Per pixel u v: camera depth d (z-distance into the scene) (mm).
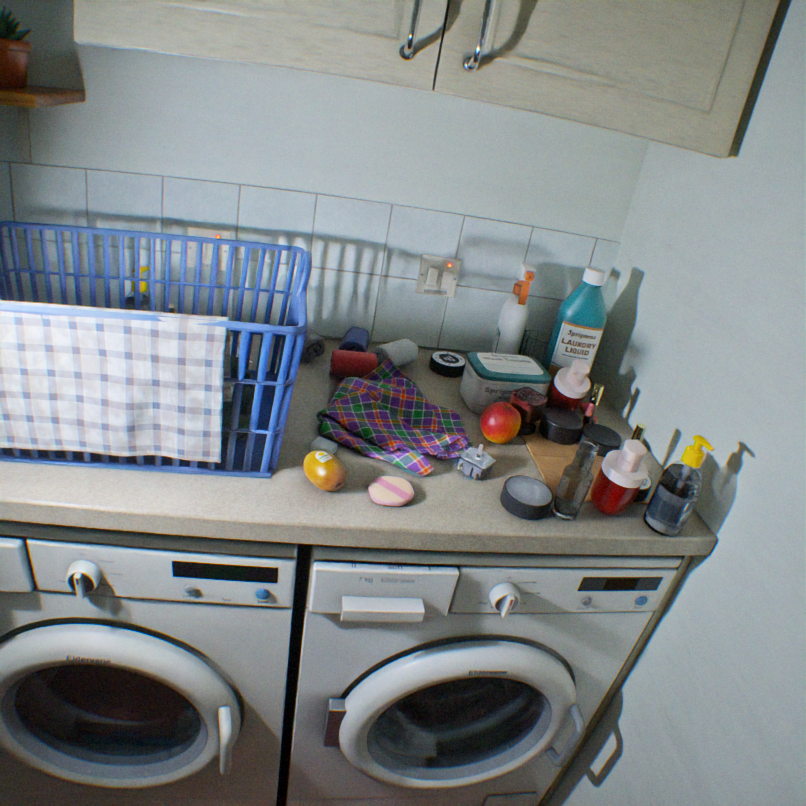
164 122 1064
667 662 986
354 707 966
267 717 1012
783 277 810
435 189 1192
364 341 1203
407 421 1046
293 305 951
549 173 1202
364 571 841
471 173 1185
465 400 1150
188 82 1035
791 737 709
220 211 1152
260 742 1049
